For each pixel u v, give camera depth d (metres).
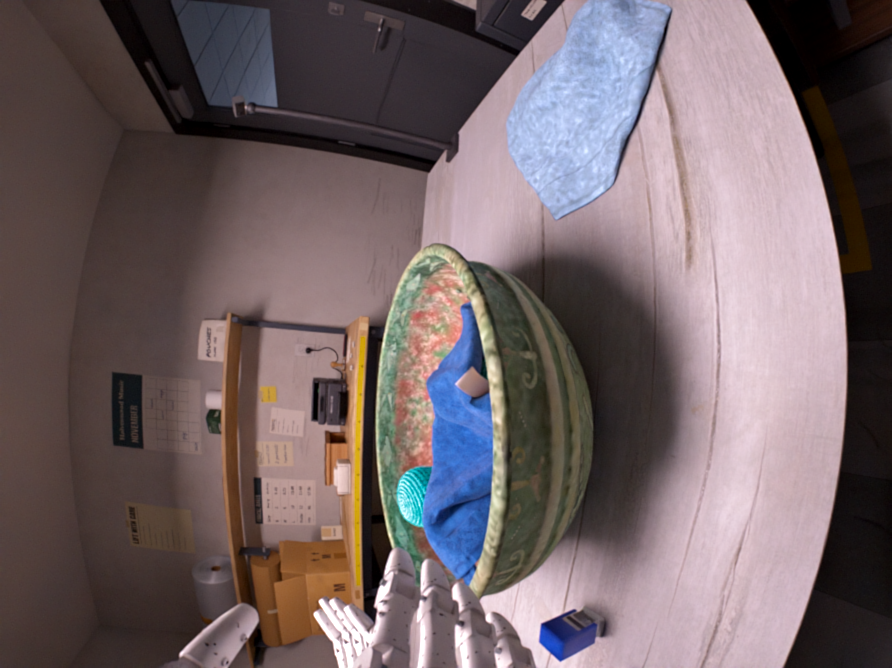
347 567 1.145
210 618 1.047
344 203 1.808
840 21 0.301
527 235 0.445
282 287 1.644
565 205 0.355
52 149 0.795
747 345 0.171
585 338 0.327
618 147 0.275
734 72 0.163
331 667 1.224
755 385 0.162
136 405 1.263
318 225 1.741
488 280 0.257
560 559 0.304
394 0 0.799
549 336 0.232
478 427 0.342
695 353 0.209
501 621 0.116
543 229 0.410
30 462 0.781
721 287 0.192
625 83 0.258
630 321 0.273
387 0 0.798
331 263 1.760
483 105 0.622
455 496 0.305
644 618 0.191
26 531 0.677
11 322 0.726
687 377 0.213
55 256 0.955
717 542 0.161
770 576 0.120
